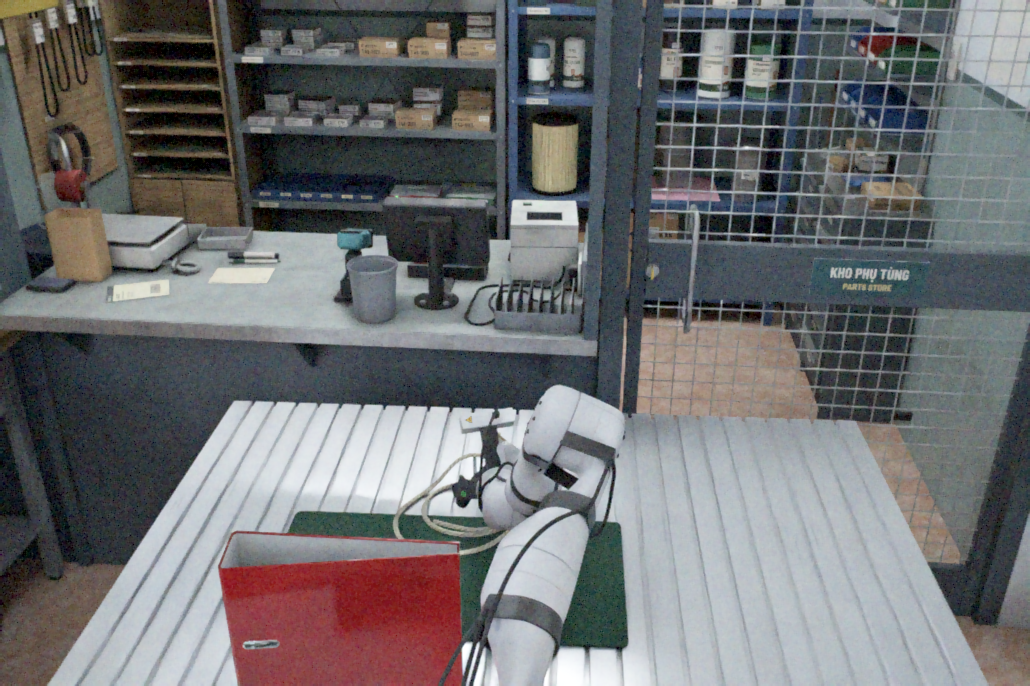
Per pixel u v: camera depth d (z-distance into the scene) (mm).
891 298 2267
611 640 1497
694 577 1638
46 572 2787
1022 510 2481
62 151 3050
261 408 2148
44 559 2766
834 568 1661
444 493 1857
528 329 2220
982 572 2613
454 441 2027
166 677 1429
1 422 2675
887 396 3585
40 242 3266
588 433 1119
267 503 1826
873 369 3542
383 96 4567
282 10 4435
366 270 2296
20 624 2638
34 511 2691
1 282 2354
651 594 1599
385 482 1889
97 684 1416
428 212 2279
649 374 3975
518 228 2424
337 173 4756
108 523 2799
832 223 3480
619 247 2267
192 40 4129
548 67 4056
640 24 2044
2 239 2350
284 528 1766
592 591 1599
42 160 3729
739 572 1651
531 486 1270
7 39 3479
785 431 2070
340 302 2361
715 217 4680
